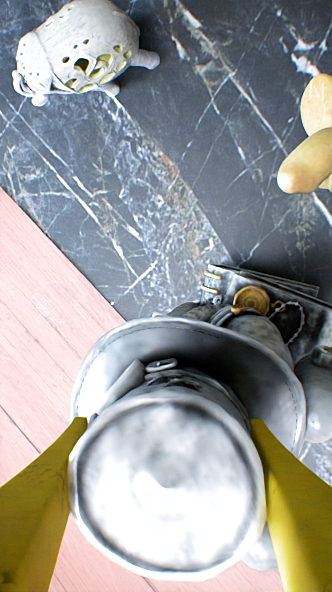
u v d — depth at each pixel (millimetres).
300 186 173
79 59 310
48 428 380
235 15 296
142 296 340
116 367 155
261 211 304
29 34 279
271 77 293
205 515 112
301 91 288
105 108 333
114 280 346
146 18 315
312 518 92
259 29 292
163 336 149
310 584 79
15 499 98
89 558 381
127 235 338
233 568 339
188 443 113
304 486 104
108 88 317
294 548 89
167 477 113
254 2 291
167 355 149
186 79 311
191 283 326
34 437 386
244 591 338
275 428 152
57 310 365
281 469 111
